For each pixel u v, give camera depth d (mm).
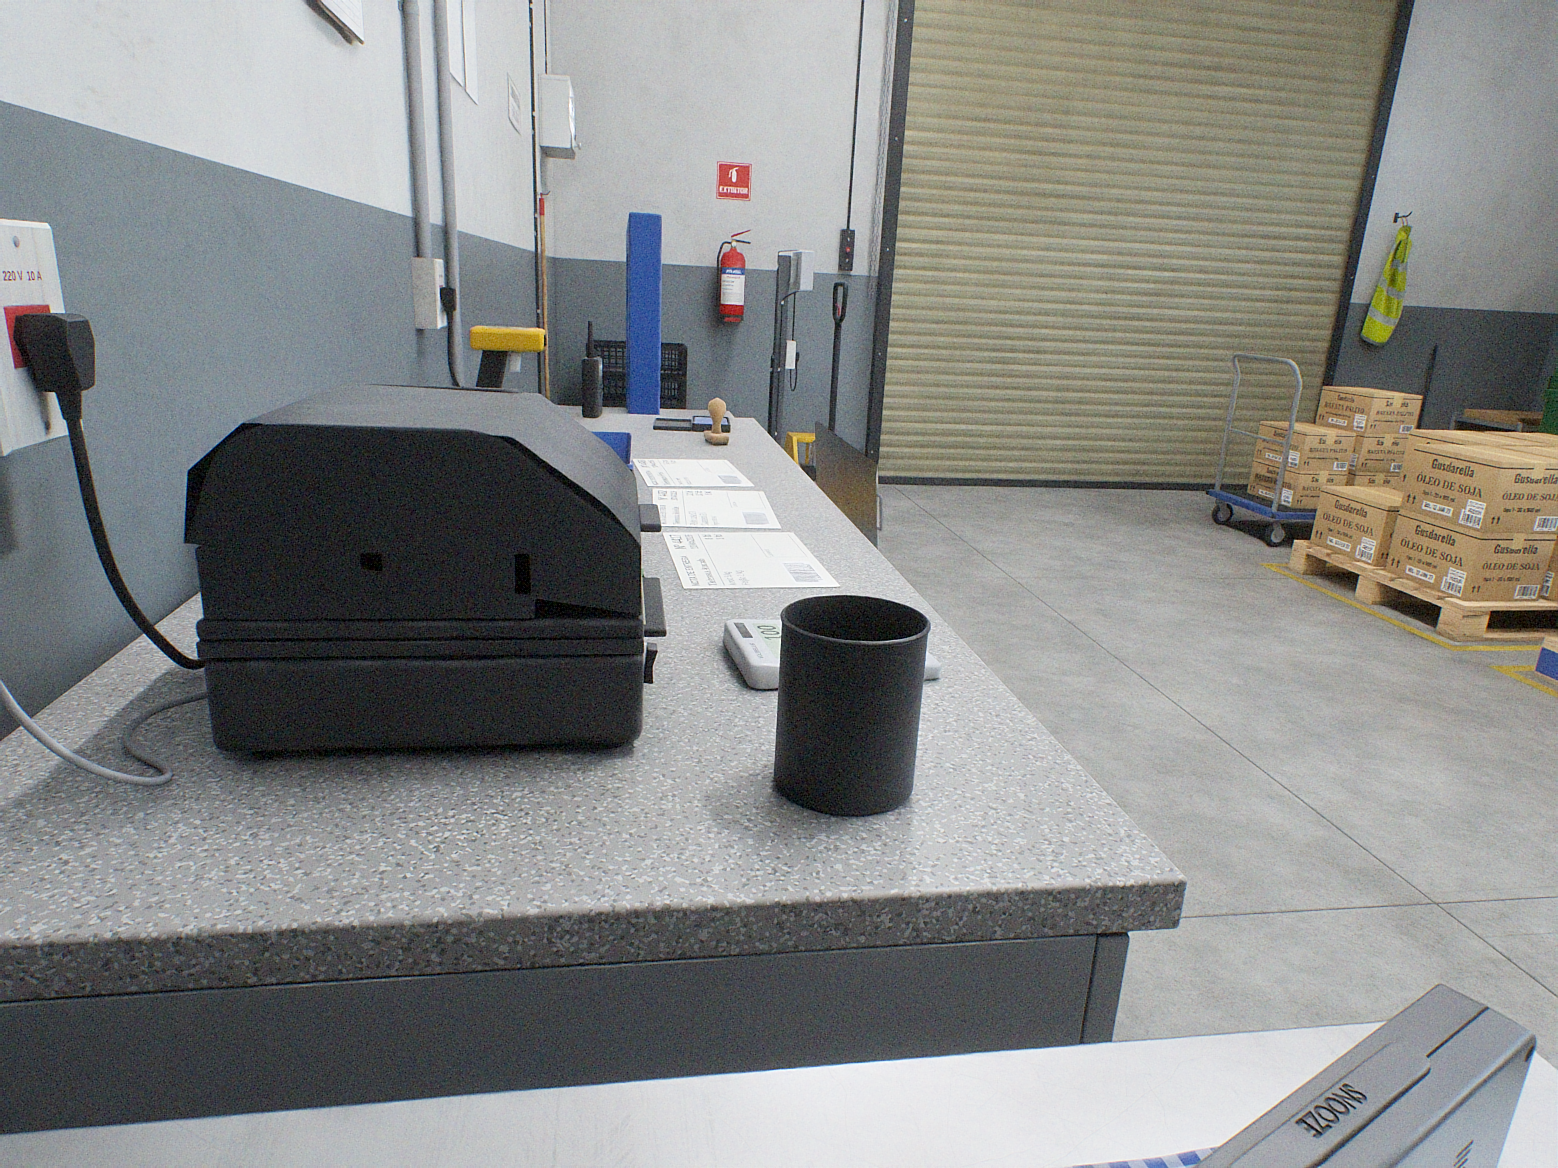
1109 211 6064
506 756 579
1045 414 6365
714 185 5692
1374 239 6433
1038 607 3953
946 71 5691
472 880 460
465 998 446
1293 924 1997
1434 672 3469
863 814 534
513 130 3487
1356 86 6100
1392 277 6440
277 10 1085
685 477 1417
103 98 720
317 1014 437
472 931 437
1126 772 2603
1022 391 6295
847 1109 344
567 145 4608
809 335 6031
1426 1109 221
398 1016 444
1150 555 4871
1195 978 1820
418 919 432
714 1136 330
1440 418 6900
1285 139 6115
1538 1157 341
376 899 443
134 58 766
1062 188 5977
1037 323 6182
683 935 455
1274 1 5879
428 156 1937
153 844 475
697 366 5978
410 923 431
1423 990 1824
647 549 1035
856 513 3889
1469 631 3807
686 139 5596
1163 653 3509
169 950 417
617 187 5613
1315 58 6006
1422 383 6797
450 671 555
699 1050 476
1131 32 5801
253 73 1014
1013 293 6110
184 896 438
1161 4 5781
